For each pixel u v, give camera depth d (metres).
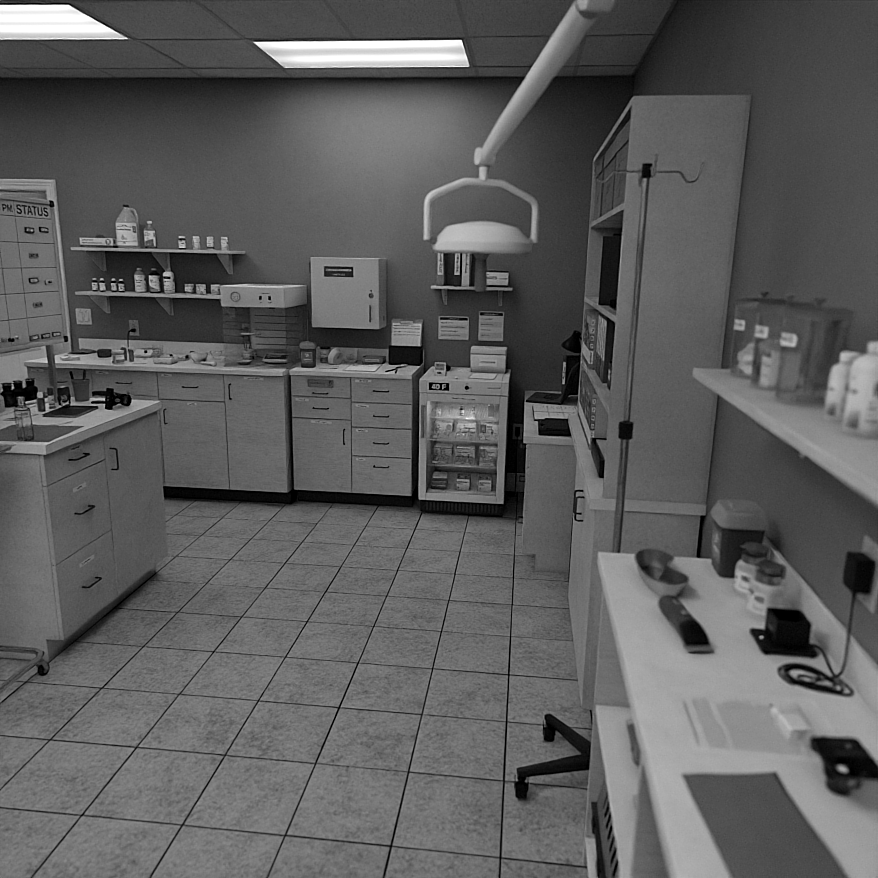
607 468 2.368
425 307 5.071
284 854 2.053
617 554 1.831
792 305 1.339
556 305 4.969
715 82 2.509
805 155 1.648
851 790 1.026
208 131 4.961
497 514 4.753
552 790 2.318
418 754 2.472
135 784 2.312
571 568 3.297
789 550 1.632
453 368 5.049
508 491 5.298
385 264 4.992
